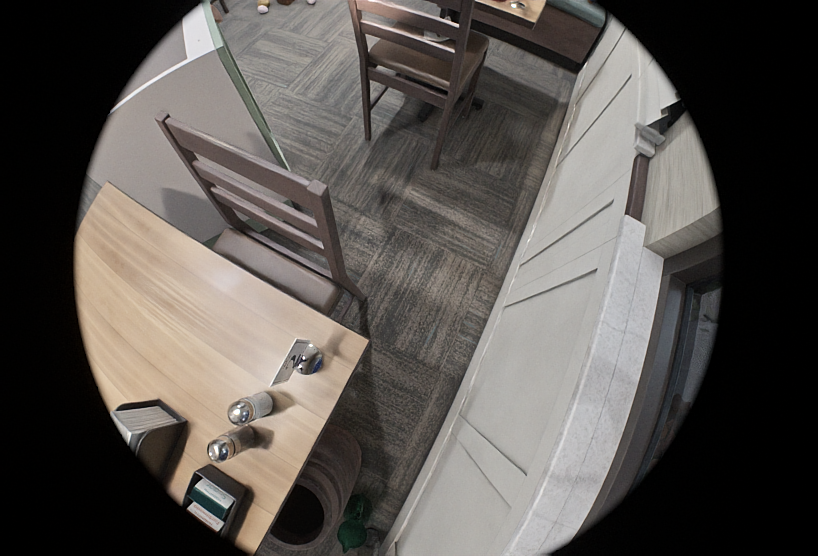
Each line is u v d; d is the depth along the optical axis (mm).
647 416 374
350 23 1825
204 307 496
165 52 761
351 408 1128
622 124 775
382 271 1301
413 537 779
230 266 520
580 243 728
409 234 1359
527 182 1464
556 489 364
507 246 1354
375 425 1112
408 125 1551
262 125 850
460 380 1171
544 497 361
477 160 1495
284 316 496
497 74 1702
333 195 1410
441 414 1130
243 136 845
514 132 1561
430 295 1274
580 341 529
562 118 1612
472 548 486
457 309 1259
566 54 1640
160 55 758
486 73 1700
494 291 1287
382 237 1351
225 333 484
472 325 1240
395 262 1316
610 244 578
